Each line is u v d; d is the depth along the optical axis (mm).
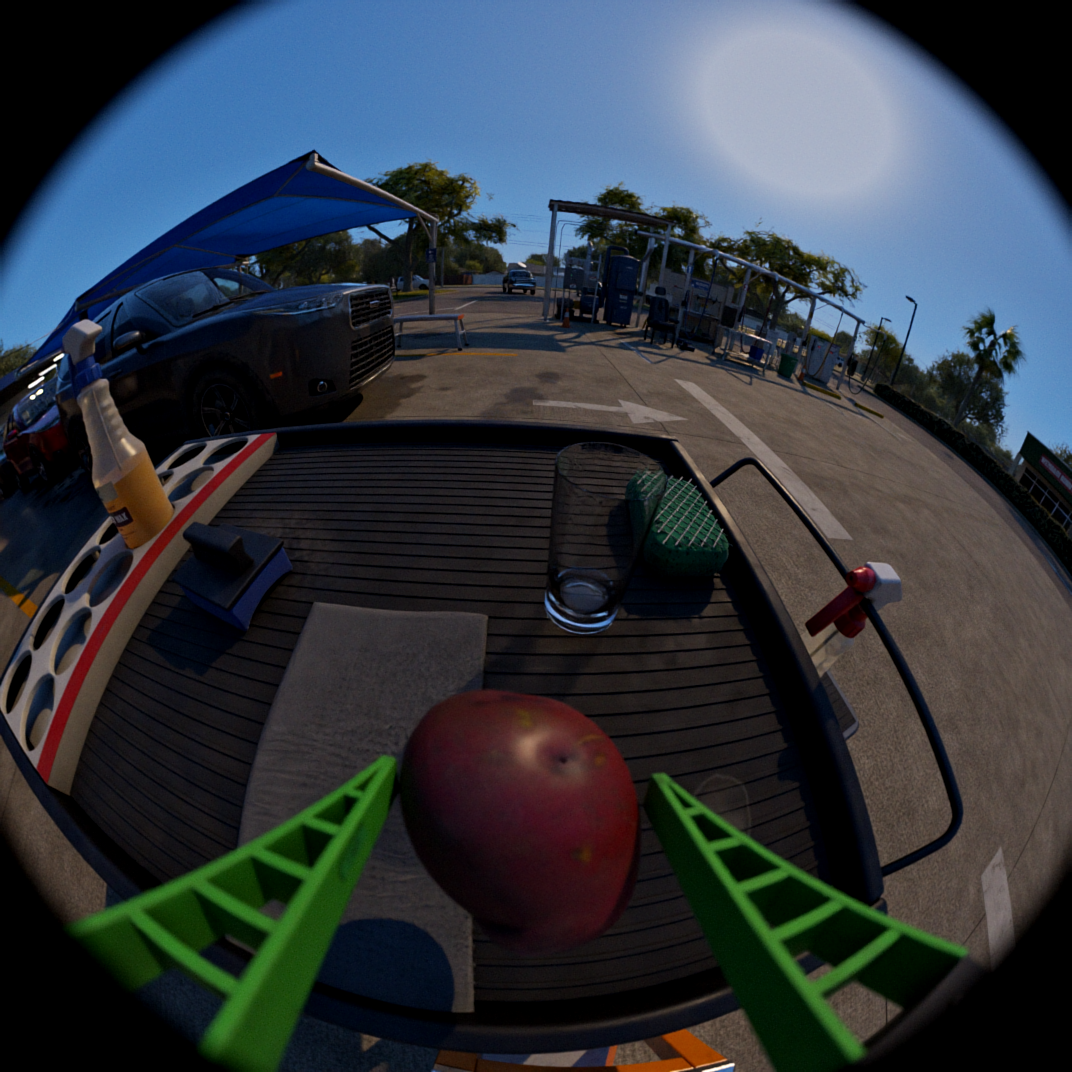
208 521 312
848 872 101
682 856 56
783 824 148
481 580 296
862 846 104
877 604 220
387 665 219
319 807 51
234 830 109
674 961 88
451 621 251
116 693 131
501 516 363
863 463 3104
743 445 2683
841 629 248
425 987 68
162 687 159
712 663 247
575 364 4085
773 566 1531
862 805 126
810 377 8749
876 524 2022
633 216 6344
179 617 211
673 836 63
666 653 254
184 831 90
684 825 60
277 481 385
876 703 937
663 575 312
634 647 257
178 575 203
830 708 187
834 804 142
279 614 240
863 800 129
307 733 170
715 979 71
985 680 886
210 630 211
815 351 8104
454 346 4619
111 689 130
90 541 213
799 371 9625
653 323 6302
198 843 90
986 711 739
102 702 117
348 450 451
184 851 80
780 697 223
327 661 212
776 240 16063
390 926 94
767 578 288
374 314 2122
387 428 467
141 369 1210
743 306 7409
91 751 81
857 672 1059
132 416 1417
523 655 245
